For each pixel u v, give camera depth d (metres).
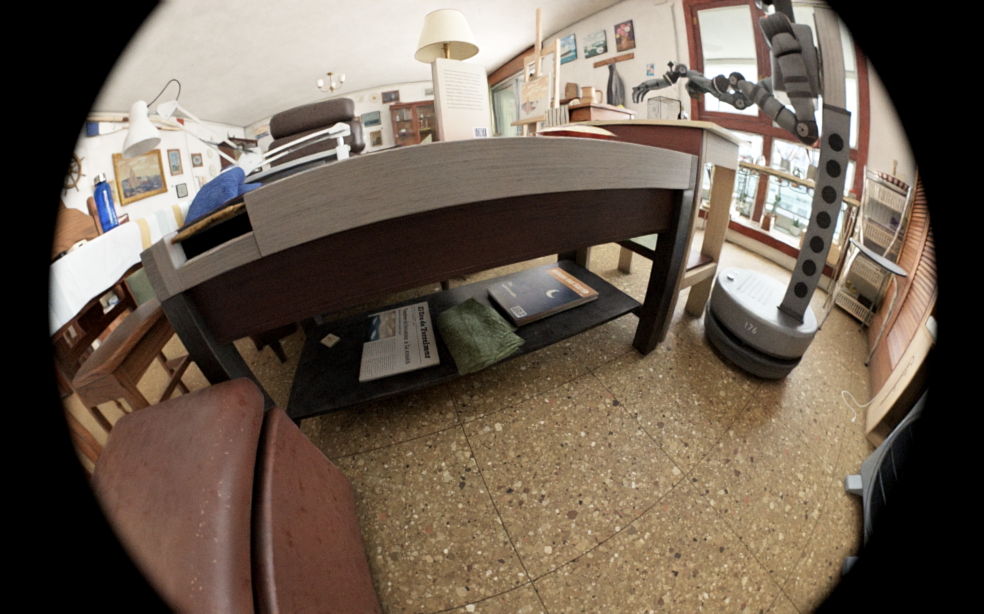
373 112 4.431
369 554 0.332
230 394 0.215
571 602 0.251
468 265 0.404
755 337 0.525
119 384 0.166
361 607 0.186
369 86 4.016
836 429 0.287
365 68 3.047
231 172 0.476
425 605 0.256
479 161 0.313
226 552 0.078
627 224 0.493
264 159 3.845
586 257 1.058
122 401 0.425
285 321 0.323
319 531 0.233
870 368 0.332
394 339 0.677
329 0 1.095
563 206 0.418
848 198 0.465
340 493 0.362
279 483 0.214
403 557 0.337
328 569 0.192
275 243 0.255
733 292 0.622
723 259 1.341
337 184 0.259
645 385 0.655
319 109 1.015
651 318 0.693
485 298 0.834
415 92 4.554
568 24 2.208
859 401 0.286
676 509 0.354
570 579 0.290
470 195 0.331
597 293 0.773
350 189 0.269
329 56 2.213
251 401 0.234
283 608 0.085
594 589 0.264
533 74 1.647
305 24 1.299
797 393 0.460
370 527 0.384
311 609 0.113
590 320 0.695
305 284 0.315
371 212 0.292
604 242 0.491
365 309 1.124
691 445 0.469
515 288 0.826
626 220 0.487
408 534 0.380
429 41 1.040
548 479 0.477
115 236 0.166
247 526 0.122
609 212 0.461
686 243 0.612
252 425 0.215
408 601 0.260
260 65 1.604
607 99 2.245
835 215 0.281
